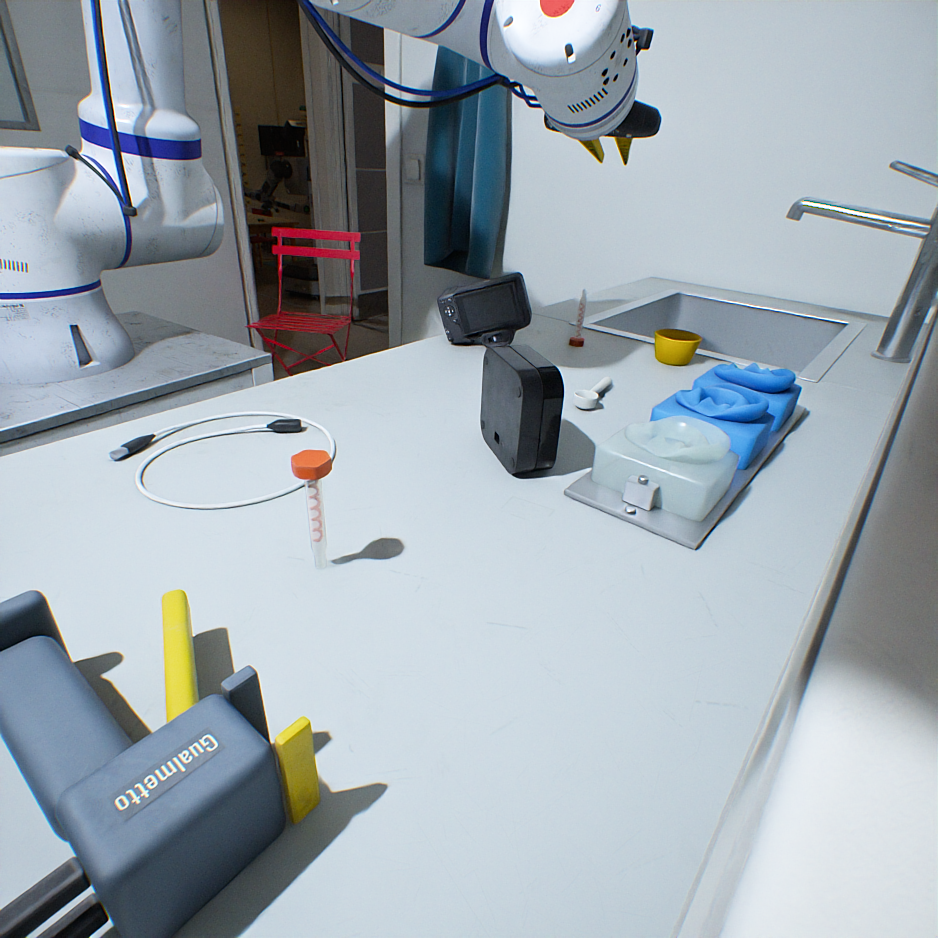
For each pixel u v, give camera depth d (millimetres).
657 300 1178
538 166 1495
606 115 562
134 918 176
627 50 500
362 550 389
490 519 430
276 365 3284
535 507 448
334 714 275
